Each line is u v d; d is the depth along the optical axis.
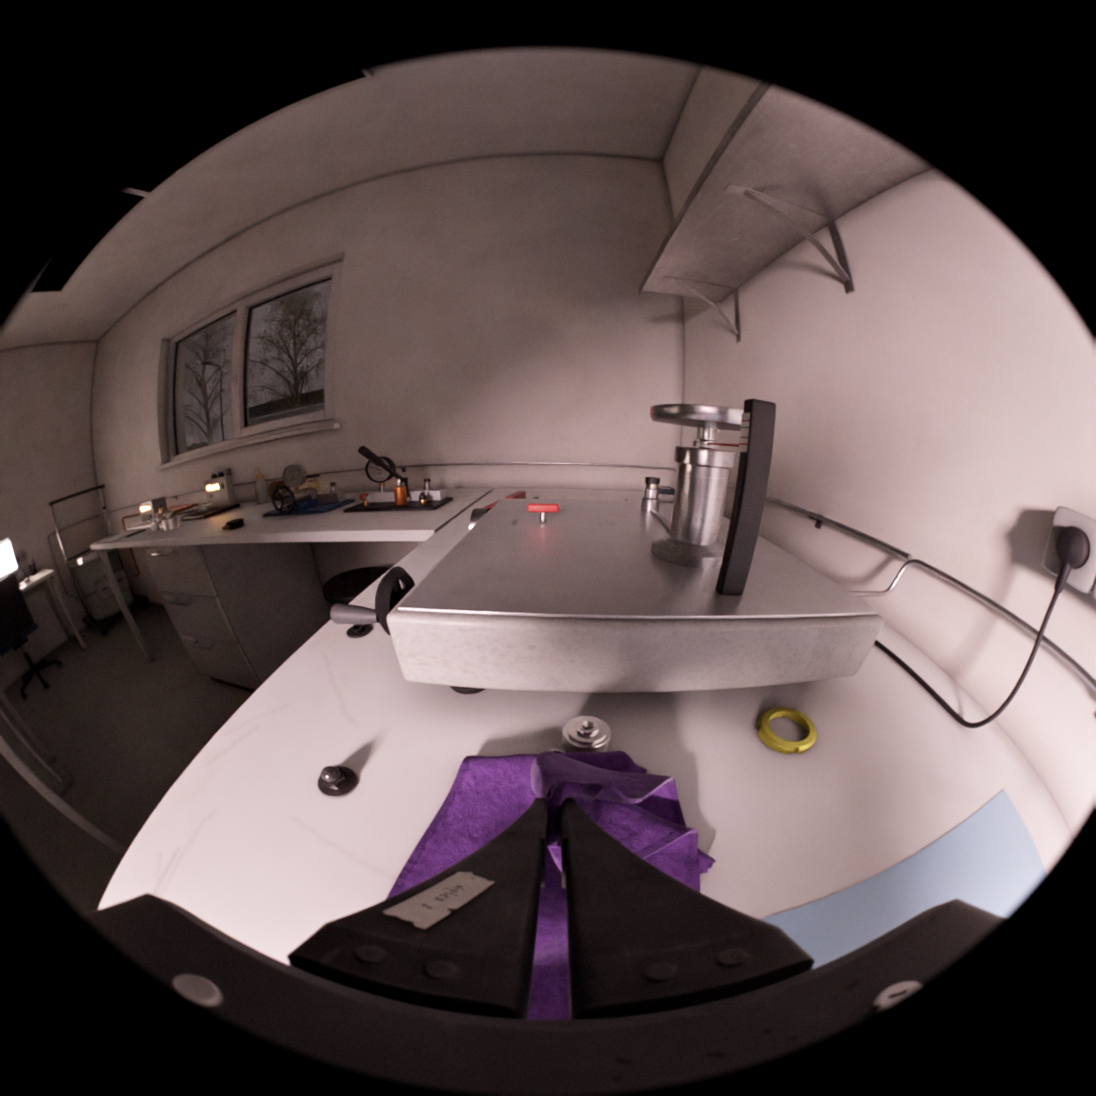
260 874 0.094
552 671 0.232
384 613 0.275
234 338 1.155
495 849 0.067
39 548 0.873
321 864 0.116
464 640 0.224
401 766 0.201
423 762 0.206
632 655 0.223
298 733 0.214
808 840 0.124
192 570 0.924
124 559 1.796
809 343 0.452
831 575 0.507
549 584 0.264
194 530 0.924
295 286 1.035
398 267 0.995
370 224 0.843
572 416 1.321
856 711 0.224
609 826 0.134
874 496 0.391
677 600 0.239
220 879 0.077
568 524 0.443
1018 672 0.130
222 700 1.169
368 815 0.158
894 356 0.268
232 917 0.055
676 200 0.704
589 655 0.225
